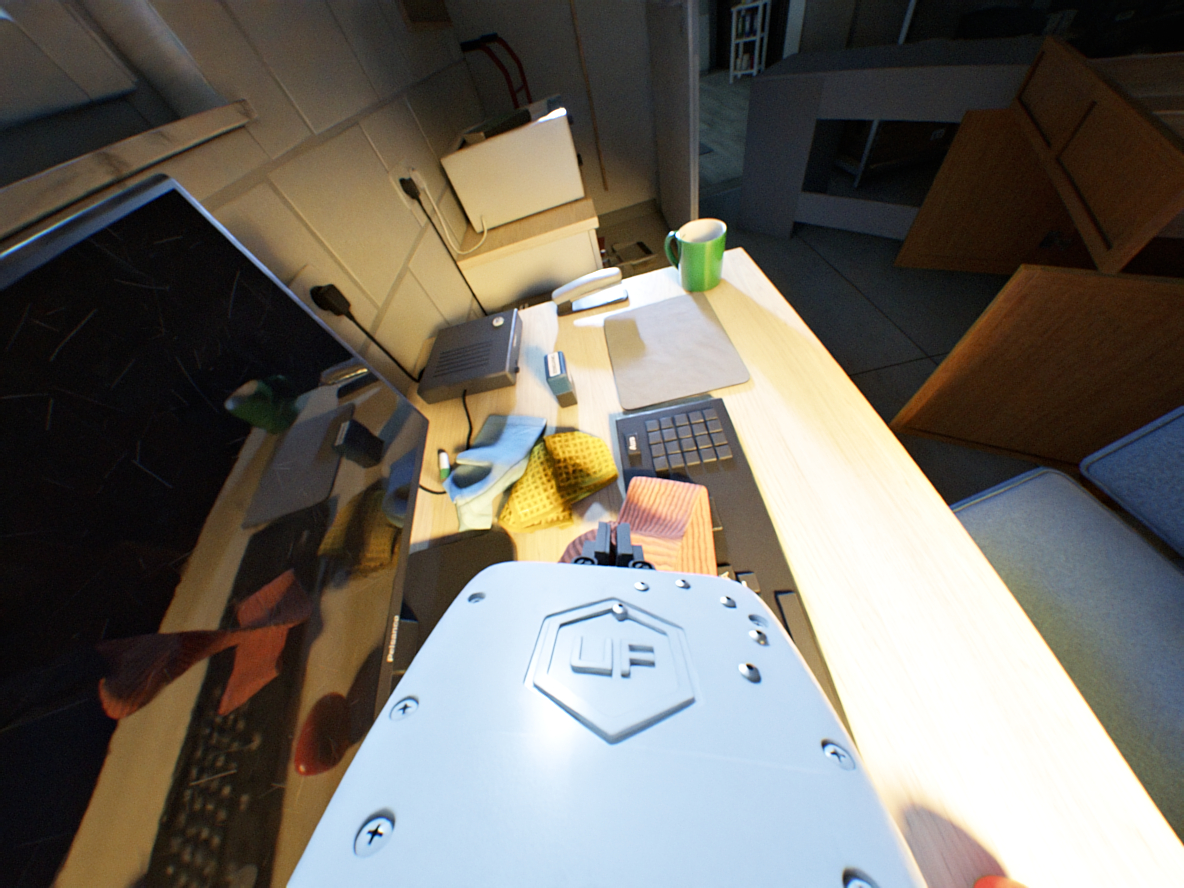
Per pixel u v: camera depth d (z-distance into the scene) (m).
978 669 0.239
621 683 0.067
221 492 0.188
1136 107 0.470
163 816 0.125
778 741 0.055
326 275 0.508
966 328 1.212
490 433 0.510
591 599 0.094
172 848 0.123
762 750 0.054
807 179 1.576
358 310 0.562
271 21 0.478
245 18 0.432
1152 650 0.369
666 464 0.390
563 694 0.063
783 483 0.362
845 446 0.367
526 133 0.871
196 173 0.345
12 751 0.096
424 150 0.948
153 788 0.125
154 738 0.131
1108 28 1.384
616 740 0.055
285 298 0.268
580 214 0.962
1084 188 0.557
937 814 0.204
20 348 0.123
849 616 0.282
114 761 0.118
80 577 0.125
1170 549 0.711
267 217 0.425
